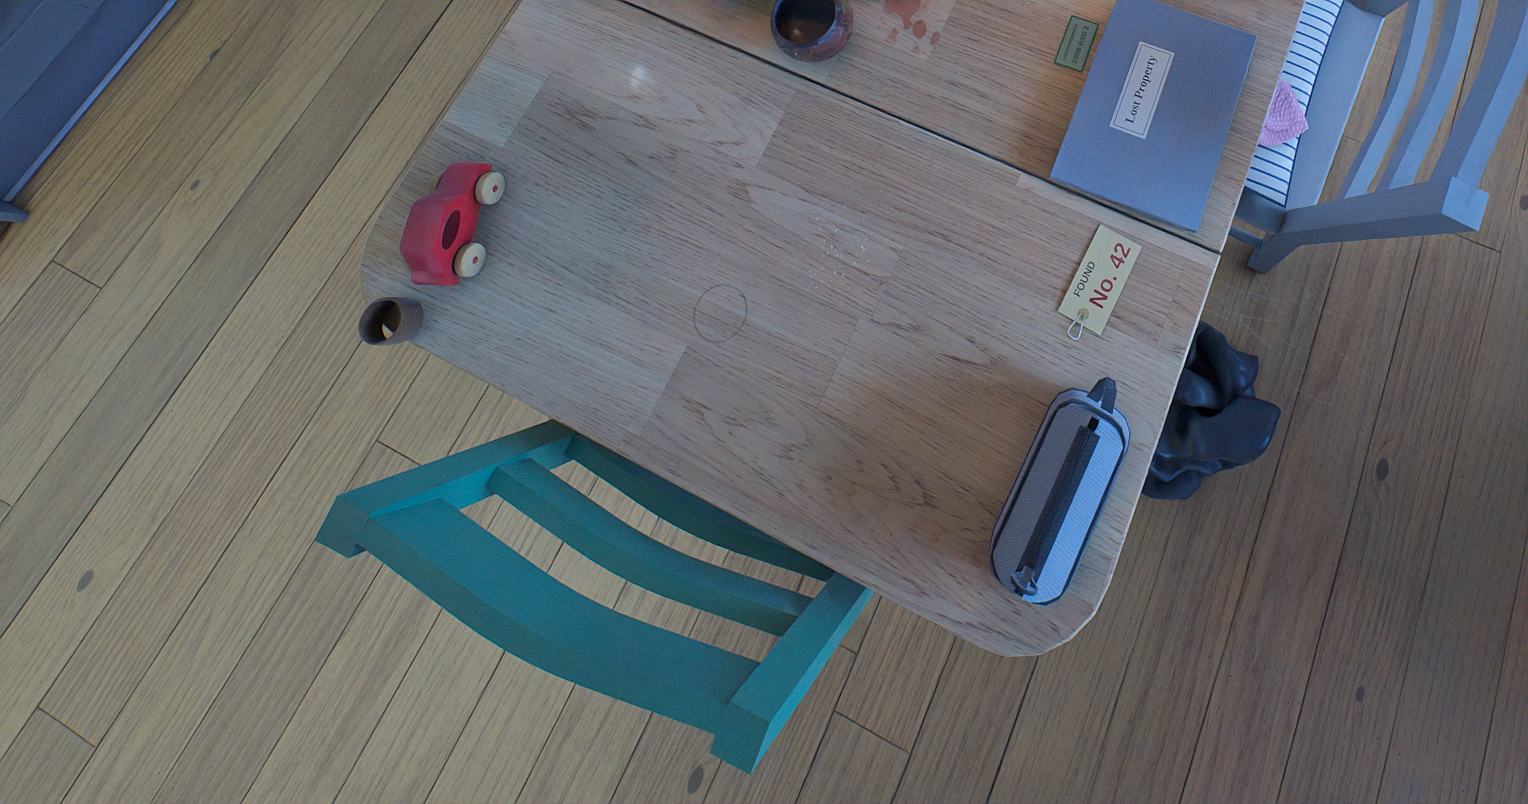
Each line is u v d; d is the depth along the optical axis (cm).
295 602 141.2
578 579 140.8
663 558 77.0
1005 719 131.7
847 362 82.0
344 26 178.9
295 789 132.1
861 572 75.7
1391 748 128.6
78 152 171.1
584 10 96.3
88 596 142.6
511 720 134.2
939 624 74.1
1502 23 81.4
